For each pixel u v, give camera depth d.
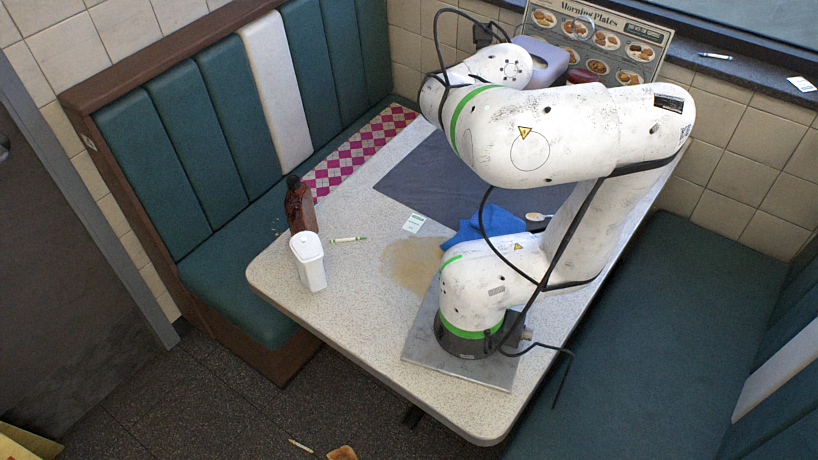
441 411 1.129
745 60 1.546
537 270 1.043
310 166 2.028
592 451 1.360
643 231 1.823
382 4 2.028
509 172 0.696
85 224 1.562
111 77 1.374
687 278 1.685
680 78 1.611
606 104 0.695
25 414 1.698
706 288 1.661
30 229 1.456
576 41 1.631
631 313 1.609
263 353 1.720
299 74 1.840
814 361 1.084
